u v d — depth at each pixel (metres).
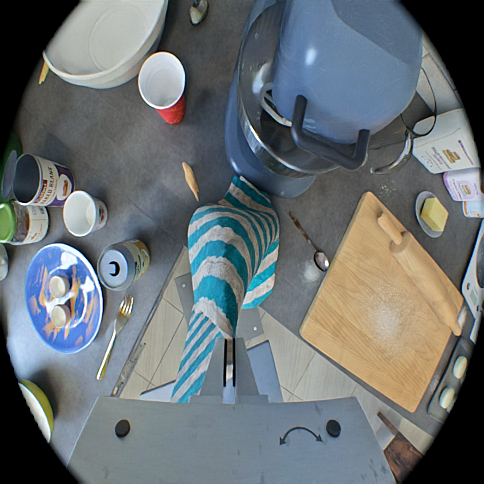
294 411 0.092
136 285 0.469
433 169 0.510
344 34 0.142
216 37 0.453
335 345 0.512
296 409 0.093
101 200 0.449
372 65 0.149
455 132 0.383
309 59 0.156
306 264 0.509
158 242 0.469
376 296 0.516
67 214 0.388
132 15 0.418
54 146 0.429
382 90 0.157
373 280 0.512
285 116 0.236
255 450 0.078
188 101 0.457
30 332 0.447
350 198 0.511
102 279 0.353
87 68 0.398
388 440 1.662
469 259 0.571
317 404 0.095
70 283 0.446
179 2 0.439
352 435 0.082
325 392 1.548
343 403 0.095
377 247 0.508
